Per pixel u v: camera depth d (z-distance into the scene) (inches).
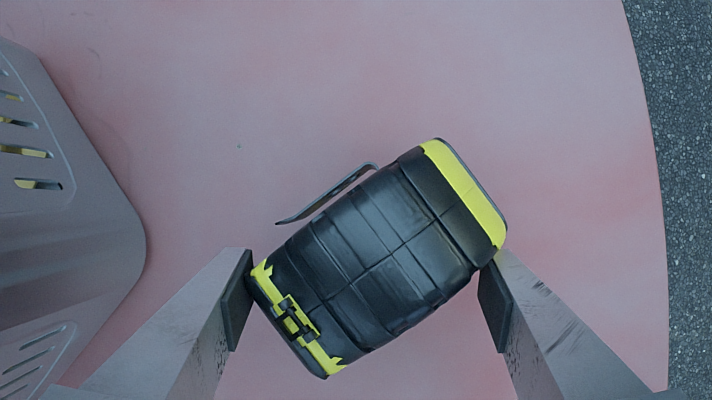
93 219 6.76
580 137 7.60
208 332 4.42
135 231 7.94
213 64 8.43
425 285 4.92
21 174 5.70
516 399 7.74
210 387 4.35
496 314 5.20
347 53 8.11
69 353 7.78
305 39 8.20
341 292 5.00
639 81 7.44
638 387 3.27
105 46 8.77
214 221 8.43
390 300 4.92
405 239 4.94
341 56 8.12
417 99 7.96
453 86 7.88
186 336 4.10
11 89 6.82
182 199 8.51
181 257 8.52
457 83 7.87
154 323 4.26
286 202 8.25
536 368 3.98
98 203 7.20
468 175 5.95
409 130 7.98
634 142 7.47
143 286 8.64
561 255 7.65
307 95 8.20
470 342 7.85
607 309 7.54
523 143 7.74
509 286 5.07
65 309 6.01
